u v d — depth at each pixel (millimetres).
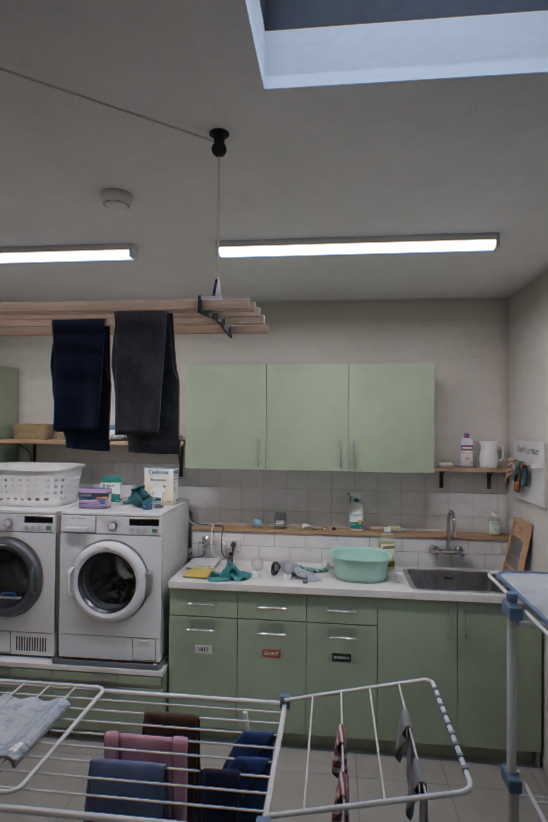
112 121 1433
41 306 1341
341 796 1253
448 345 3463
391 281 3050
